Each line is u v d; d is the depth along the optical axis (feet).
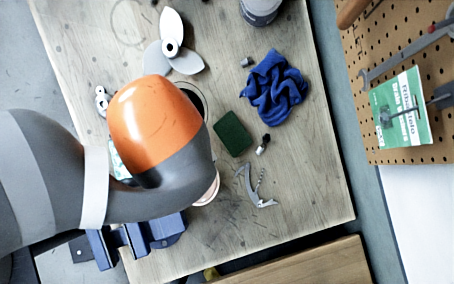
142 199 1.370
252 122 2.912
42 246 3.817
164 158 1.440
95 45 2.878
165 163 1.449
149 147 1.419
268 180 2.969
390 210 2.404
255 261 4.241
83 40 2.877
